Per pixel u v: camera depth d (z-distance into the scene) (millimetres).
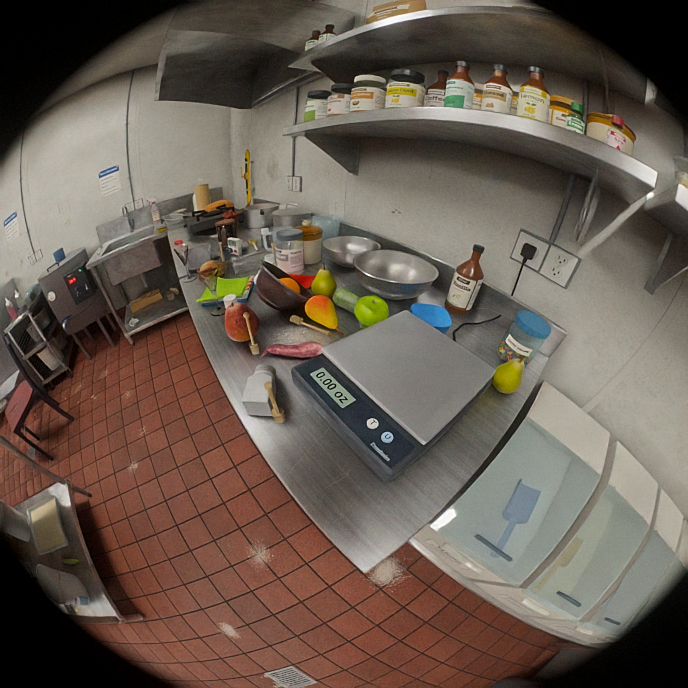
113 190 1099
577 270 441
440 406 354
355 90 379
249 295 677
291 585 667
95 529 524
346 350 428
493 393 474
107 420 1081
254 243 979
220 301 636
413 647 401
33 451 595
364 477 336
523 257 538
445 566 502
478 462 358
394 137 600
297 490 311
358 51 301
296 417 406
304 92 715
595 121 144
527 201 458
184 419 1238
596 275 404
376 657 359
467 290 623
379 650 397
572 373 553
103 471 823
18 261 566
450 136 414
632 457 367
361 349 433
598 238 358
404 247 815
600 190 287
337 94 433
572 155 198
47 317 1021
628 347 385
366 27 171
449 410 349
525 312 508
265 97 854
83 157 626
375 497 313
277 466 336
